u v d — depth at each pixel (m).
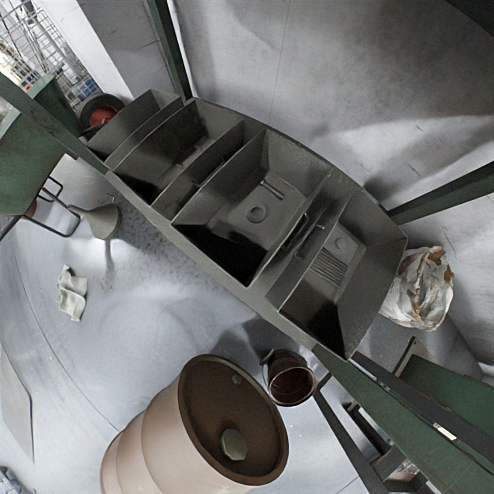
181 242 0.417
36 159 0.294
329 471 0.347
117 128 0.385
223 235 0.396
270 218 0.416
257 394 0.408
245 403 0.339
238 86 0.428
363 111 0.266
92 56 0.287
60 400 0.444
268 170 0.441
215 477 0.122
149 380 0.489
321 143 0.450
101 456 0.374
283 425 0.294
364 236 0.368
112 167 0.339
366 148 0.346
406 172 0.299
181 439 0.168
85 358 0.503
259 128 0.481
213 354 0.465
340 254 0.387
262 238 0.407
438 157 0.199
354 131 0.332
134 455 0.171
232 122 0.347
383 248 0.316
